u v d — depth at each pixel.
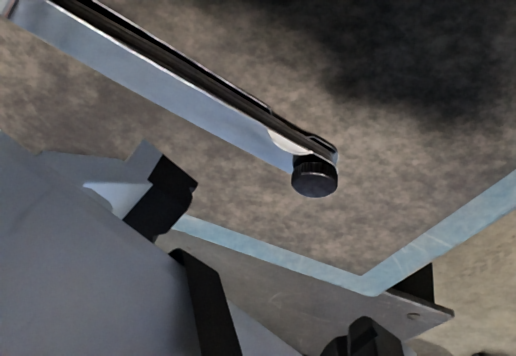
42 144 0.243
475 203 0.248
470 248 2.055
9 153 0.073
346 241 0.274
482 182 0.230
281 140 0.211
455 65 0.188
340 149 0.225
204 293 0.076
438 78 0.193
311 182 0.216
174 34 0.191
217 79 0.202
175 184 0.119
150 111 0.221
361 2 0.174
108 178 0.101
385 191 0.242
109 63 0.188
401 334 0.573
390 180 0.236
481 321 2.463
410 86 0.197
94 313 0.063
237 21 0.184
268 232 0.275
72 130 0.234
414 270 0.295
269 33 0.186
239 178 0.246
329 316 0.561
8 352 0.052
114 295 0.067
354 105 0.206
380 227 0.262
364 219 0.259
